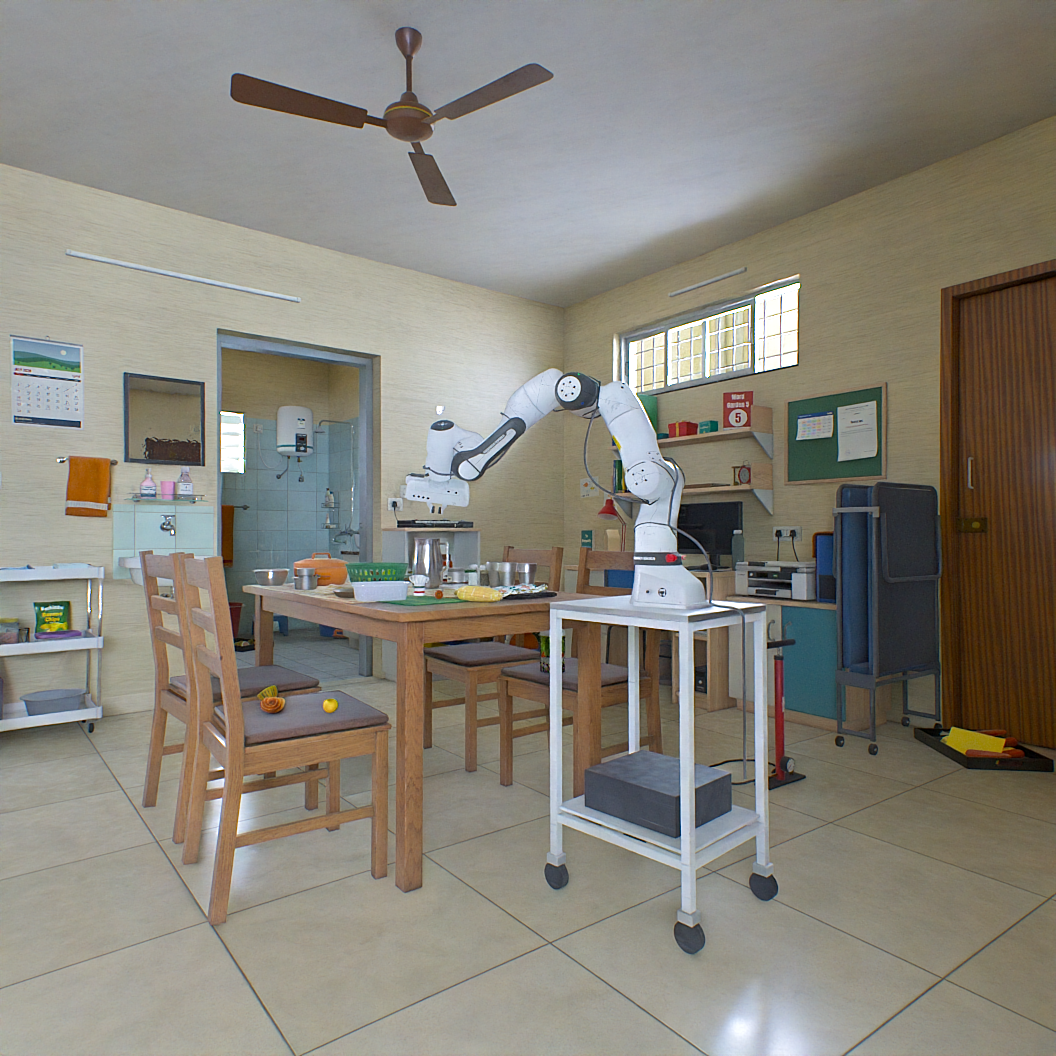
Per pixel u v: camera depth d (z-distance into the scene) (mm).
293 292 4548
